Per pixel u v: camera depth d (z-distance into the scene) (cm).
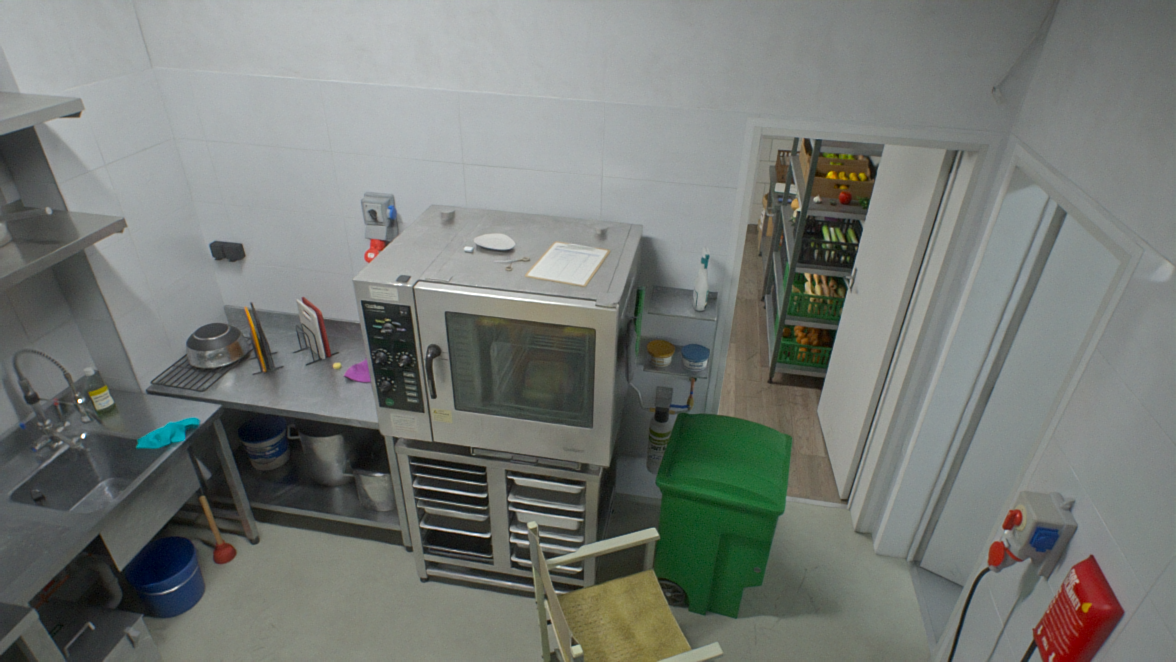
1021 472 212.7
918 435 308.6
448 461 287.9
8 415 268.0
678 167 277.4
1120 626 159.5
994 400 287.2
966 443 306.5
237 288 348.3
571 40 259.3
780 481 282.3
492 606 317.2
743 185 276.5
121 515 255.2
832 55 247.0
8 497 252.4
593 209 293.1
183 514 350.9
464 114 280.9
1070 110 210.9
